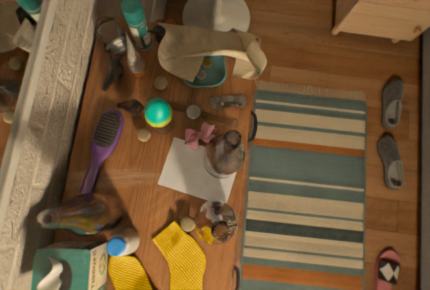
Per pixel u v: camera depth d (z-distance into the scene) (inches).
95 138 30.78
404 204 63.49
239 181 31.19
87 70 33.63
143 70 31.98
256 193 62.77
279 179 63.39
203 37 32.75
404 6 55.99
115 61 29.51
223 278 29.52
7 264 23.88
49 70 26.06
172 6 69.97
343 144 65.04
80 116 31.95
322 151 64.67
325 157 64.46
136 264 29.27
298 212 62.33
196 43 32.18
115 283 29.00
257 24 69.76
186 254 29.61
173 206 30.58
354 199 63.11
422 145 61.11
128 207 30.44
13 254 24.61
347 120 66.00
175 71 31.98
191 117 31.85
